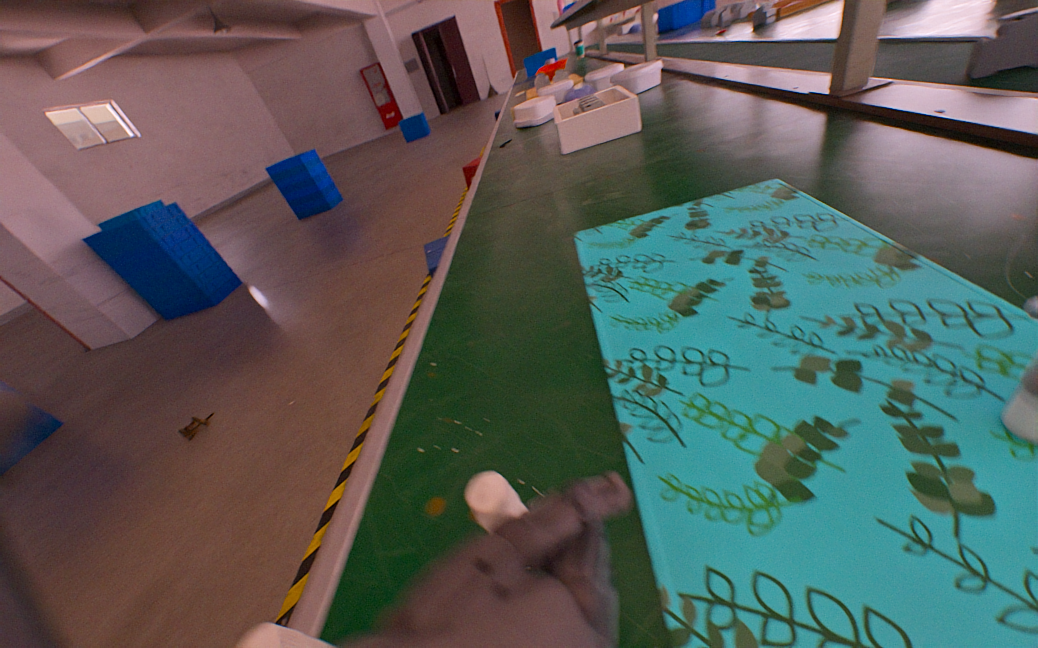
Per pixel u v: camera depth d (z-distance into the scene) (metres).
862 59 0.620
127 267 3.135
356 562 0.256
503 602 0.099
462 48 11.699
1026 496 0.179
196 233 3.325
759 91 0.855
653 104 1.072
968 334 0.251
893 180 0.420
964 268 0.297
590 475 0.255
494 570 0.104
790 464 0.221
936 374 0.237
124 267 3.135
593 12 2.703
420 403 0.365
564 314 0.408
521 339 0.396
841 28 0.621
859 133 0.537
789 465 0.221
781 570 0.185
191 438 1.791
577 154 0.898
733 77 0.986
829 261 0.346
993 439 0.201
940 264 0.307
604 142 0.910
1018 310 0.254
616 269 0.444
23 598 0.060
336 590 0.245
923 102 0.526
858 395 0.241
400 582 0.237
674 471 0.238
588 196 0.661
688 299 0.363
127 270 3.151
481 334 0.426
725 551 0.197
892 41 0.850
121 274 3.174
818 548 0.187
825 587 0.175
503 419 0.317
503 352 0.388
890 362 0.252
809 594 0.175
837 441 0.223
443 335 0.448
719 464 0.233
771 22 1.628
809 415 0.240
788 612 0.172
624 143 0.852
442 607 0.095
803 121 0.636
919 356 0.249
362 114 12.897
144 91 9.014
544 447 0.283
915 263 0.313
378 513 0.281
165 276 3.176
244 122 11.795
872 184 0.427
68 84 7.583
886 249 0.336
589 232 0.543
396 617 0.096
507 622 0.095
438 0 11.042
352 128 13.170
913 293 0.290
